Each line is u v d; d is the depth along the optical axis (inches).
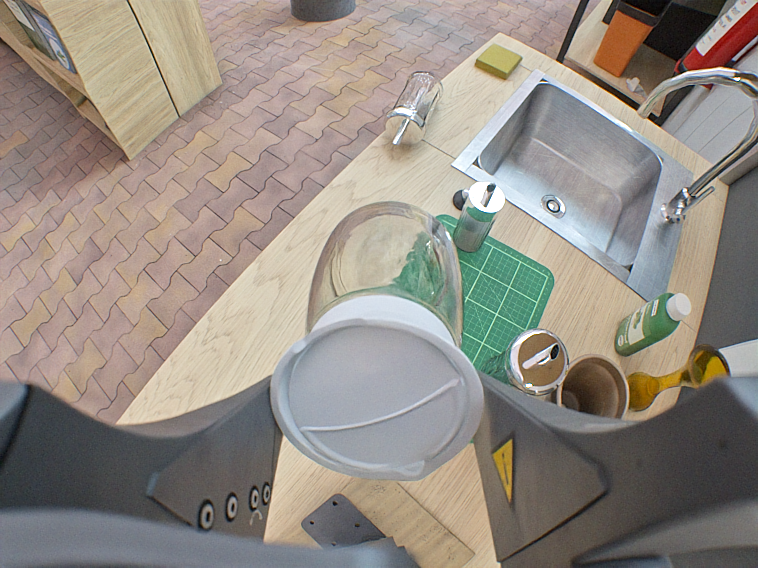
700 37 83.60
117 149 72.82
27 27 56.64
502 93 30.68
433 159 27.23
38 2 43.04
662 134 30.49
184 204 66.97
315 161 71.21
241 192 68.14
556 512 2.56
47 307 57.72
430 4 97.58
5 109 78.93
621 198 35.08
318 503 18.27
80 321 57.11
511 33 93.25
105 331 56.74
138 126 67.95
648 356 21.75
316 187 68.83
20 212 66.00
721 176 28.32
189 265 62.14
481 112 29.49
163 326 57.74
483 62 31.31
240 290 22.89
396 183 26.26
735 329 18.64
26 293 58.59
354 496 18.09
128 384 53.52
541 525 2.79
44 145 73.95
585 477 2.22
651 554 2.23
